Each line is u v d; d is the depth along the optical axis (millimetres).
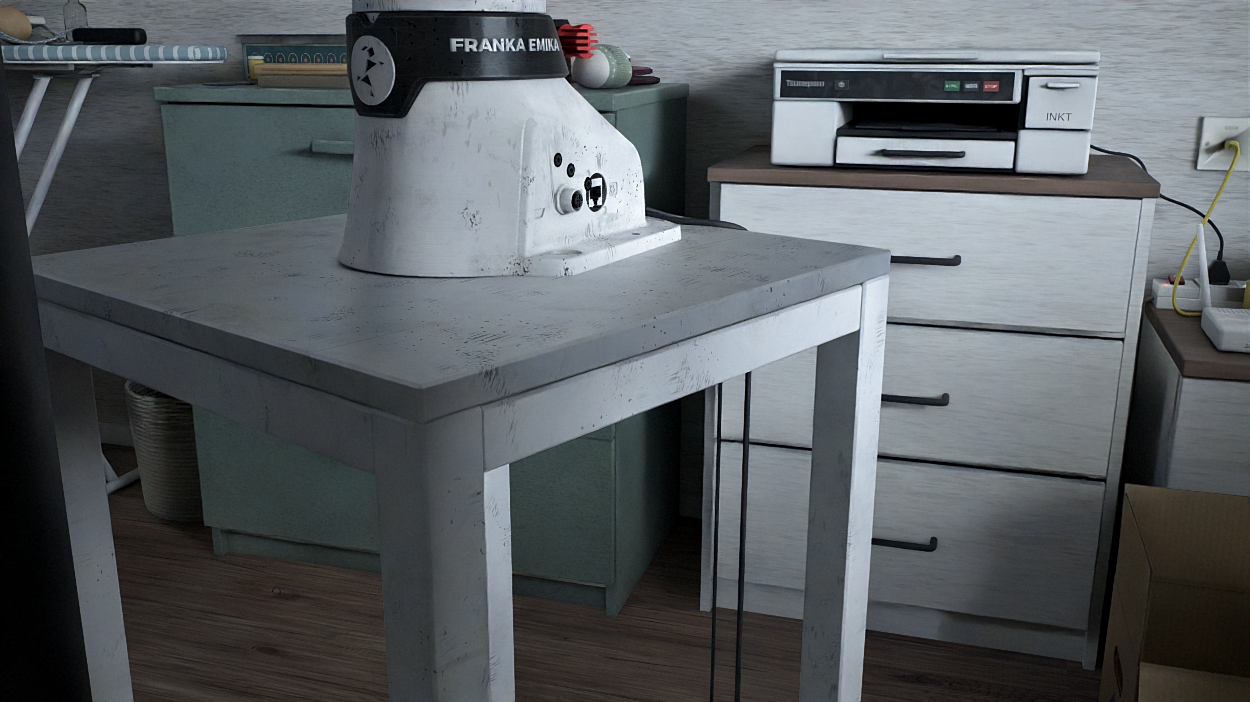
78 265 653
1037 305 1495
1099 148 1714
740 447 1674
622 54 1676
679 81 1936
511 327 514
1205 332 1542
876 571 1659
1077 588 1576
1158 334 1632
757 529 1699
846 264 666
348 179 1688
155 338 565
